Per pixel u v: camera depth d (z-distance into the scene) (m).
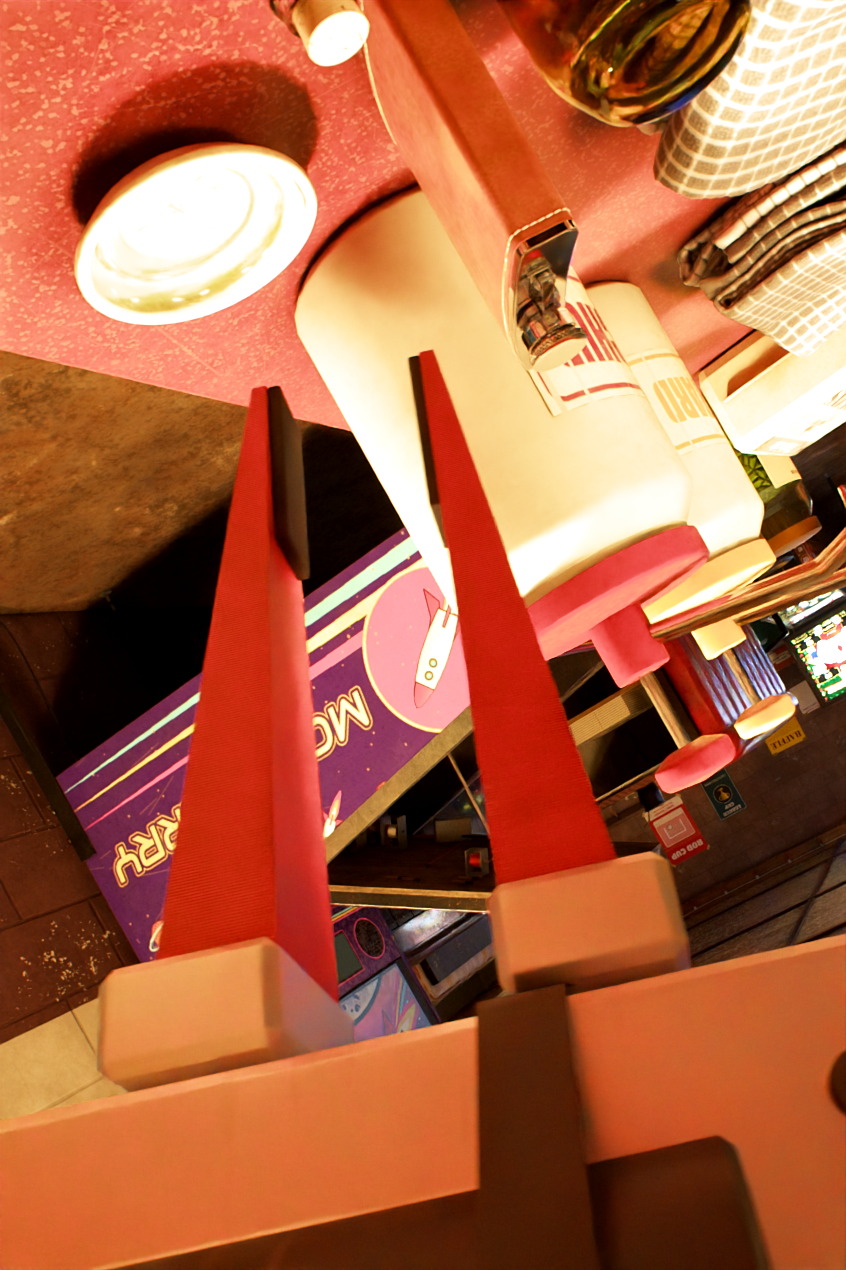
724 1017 0.096
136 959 2.807
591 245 0.648
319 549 3.873
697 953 8.831
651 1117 0.092
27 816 2.731
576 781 0.125
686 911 10.884
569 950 0.111
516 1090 0.088
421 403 0.166
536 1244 0.075
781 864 10.528
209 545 3.310
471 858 2.554
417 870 2.634
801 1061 0.093
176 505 2.932
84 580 3.064
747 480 0.719
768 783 10.622
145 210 0.408
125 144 0.384
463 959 4.337
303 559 0.162
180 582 3.464
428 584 2.314
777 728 4.284
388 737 2.397
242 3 0.354
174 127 0.389
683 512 0.537
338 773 2.448
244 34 0.367
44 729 2.913
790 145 0.496
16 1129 0.097
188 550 3.260
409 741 2.384
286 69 0.392
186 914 0.121
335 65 0.403
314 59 0.251
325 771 2.457
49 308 0.445
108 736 3.101
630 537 0.508
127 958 2.784
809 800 10.530
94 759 2.643
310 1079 0.097
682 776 0.538
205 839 0.126
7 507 2.473
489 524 0.149
